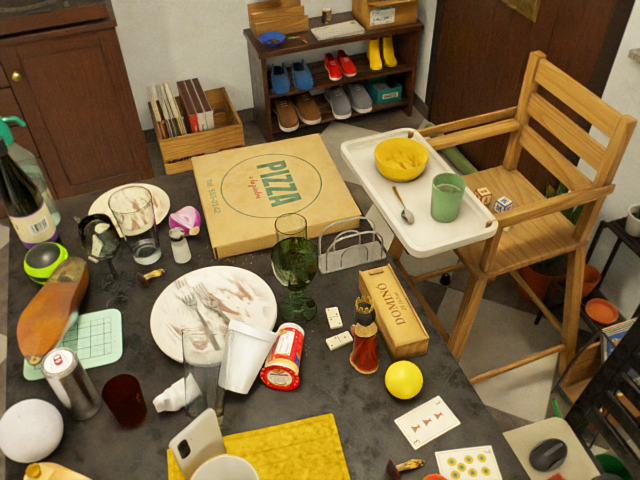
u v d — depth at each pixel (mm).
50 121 2237
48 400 1034
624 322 1682
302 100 2851
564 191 1937
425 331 1069
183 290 1190
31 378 1061
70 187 2454
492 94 2404
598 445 1742
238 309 1165
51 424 930
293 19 2593
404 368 997
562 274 2027
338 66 2770
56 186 2426
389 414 1008
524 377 1915
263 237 1267
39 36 2003
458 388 1042
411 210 1318
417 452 958
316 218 1303
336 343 1106
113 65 2175
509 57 2232
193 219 1296
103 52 2131
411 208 1323
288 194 1364
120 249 1304
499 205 1549
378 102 2942
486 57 2376
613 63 1751
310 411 1014
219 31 2653
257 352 1002
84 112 2263
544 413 1821
